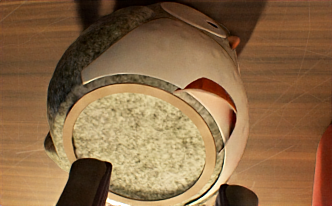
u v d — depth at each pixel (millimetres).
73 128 195
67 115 191
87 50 184
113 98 183
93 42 185
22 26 273
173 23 200
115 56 179
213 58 189
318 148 279
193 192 203
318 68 259
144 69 175
